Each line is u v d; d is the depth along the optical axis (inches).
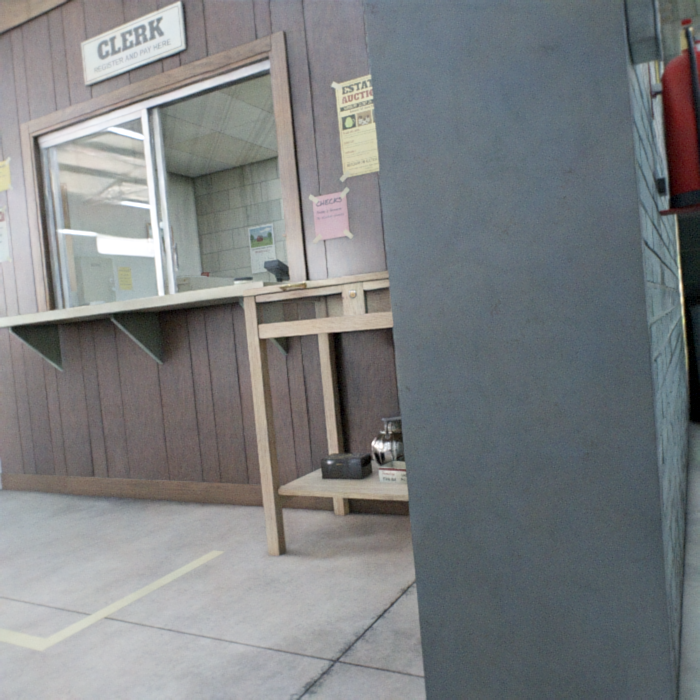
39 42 128.30
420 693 50.75
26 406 138.09
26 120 131.66
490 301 42.08
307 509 106.35
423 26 42.79
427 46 42.77
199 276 251.92
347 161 98.60
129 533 101.63
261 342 84.62
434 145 43.05
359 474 86.94
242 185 260.70
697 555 72.43
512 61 40.31
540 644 42.17
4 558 94.29
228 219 265.10
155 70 114.89
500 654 43.49
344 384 101.75
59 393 132.85
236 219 263.25
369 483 84.35
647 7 41.03
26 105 131.35
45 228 132.02
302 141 102.07
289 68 102.20
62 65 125.71
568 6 38.55
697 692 47.26
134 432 123.70
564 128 39.19
